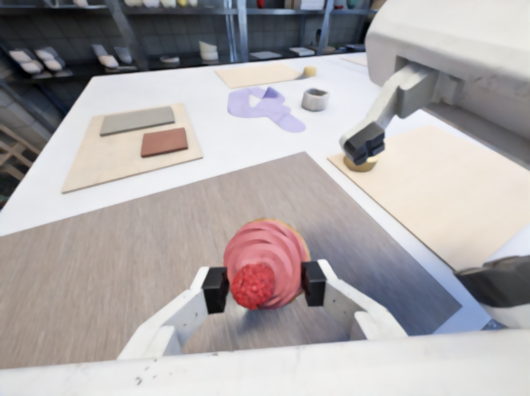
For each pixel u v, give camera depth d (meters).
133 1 1.241
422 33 0.072
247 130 0.442
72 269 0.210
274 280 0.075
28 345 0.164
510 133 0.066
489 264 0.054
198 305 0.073
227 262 0.100
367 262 0.222
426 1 0.075
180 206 0.276
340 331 0.175
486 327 0.793
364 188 0.306
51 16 1.316
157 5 1.263
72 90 1.650
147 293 0.194
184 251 0.227
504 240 0.243
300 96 0.605
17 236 0.237
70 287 0.197
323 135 0.432
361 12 1.850
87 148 0.368
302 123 0.468
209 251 0.228
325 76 0.772
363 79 0.752
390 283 0.206
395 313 0.186
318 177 0.327
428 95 0.081
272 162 0.355
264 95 0.569
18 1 1.218
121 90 0.614
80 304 0.186
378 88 0.676
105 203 0.279
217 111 0.513
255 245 0.086
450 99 0.076
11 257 0.218
